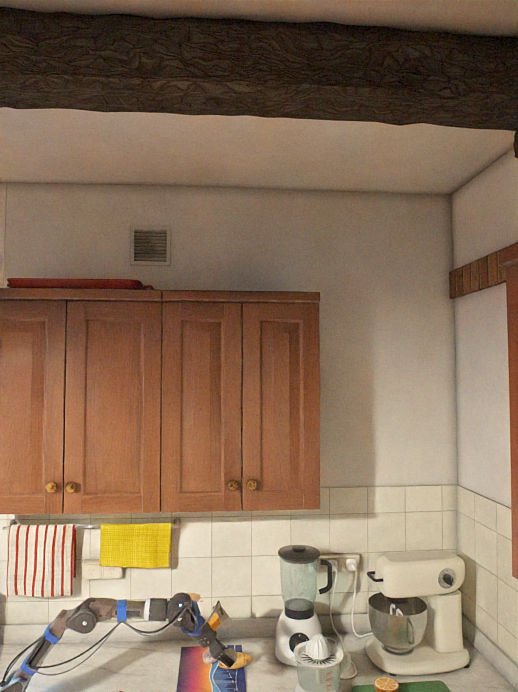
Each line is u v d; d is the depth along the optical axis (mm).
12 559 1807
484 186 1839
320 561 1930
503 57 1084
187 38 1029
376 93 1063
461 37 1080
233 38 1034
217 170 1858
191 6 1020
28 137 1587
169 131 1557
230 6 1021
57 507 1588
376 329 2041
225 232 2014
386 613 1863
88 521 1903
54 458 1596
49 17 1008
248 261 2015
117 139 1608
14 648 1817
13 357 1604
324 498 1979
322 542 1969
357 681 1629
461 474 2004
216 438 1646
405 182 1969
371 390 2026
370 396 2024
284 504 1646
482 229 1854
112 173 1882
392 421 2026
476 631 1823
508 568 1654
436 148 1669
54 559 1816
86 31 1008
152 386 1633
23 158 1742
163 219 1998
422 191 2064
